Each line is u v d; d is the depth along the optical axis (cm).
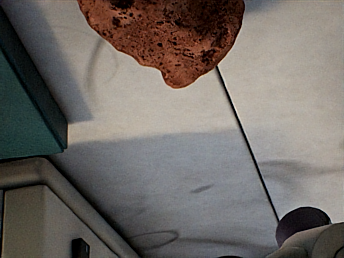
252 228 68.9
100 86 51.2
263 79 51.2
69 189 58.9
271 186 62.9
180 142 57.1
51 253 55.0
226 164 59.8
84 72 49.9
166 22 40.1
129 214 65.9
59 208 57.0
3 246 54.8
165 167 59.9
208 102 53.1
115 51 48.3
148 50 41.9
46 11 45.2
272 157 59.2
